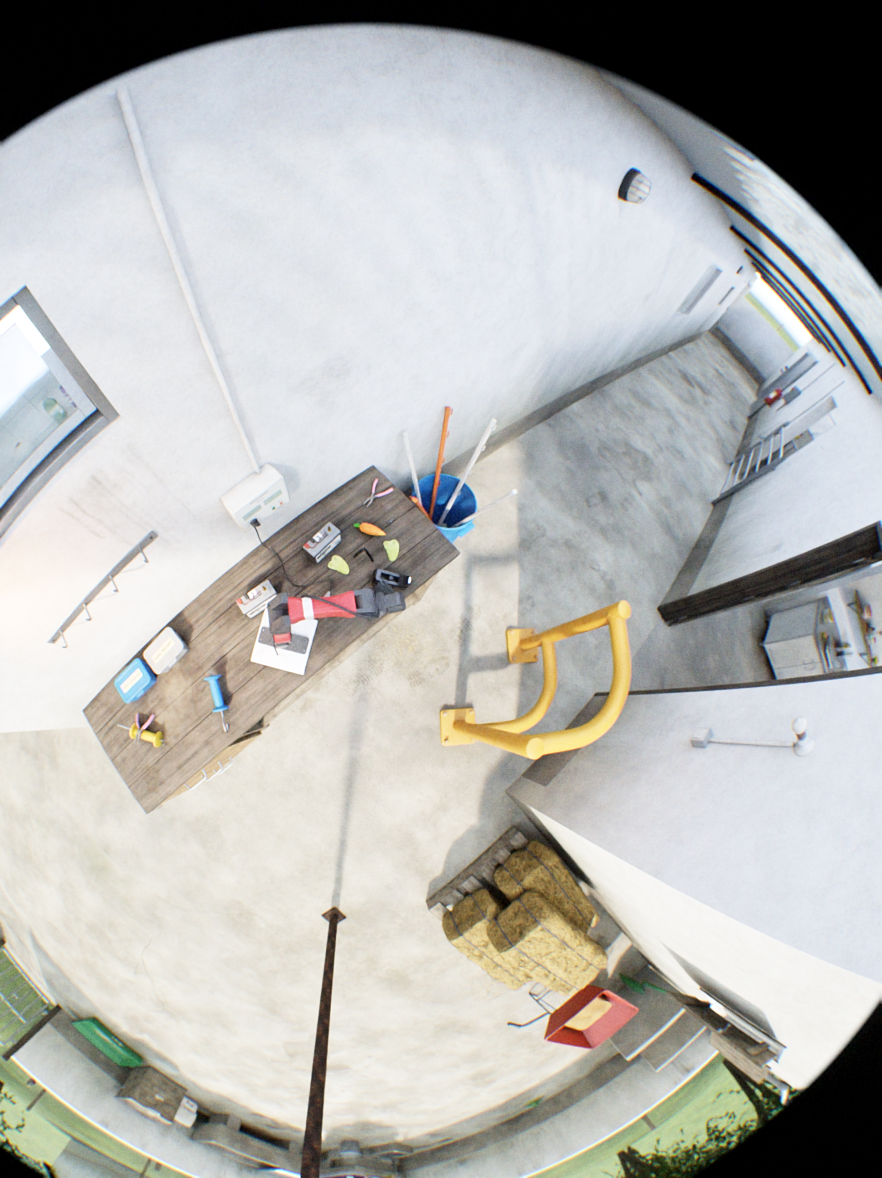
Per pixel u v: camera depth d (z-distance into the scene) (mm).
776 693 779
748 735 814
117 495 696
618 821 1140
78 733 2091
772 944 235
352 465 1407
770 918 286
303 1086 1601
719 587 1682
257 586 1317
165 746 1305
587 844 1238
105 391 450
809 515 956
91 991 1657
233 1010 1783
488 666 2269
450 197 370
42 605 731
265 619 1382
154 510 842
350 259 494
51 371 369
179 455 751
